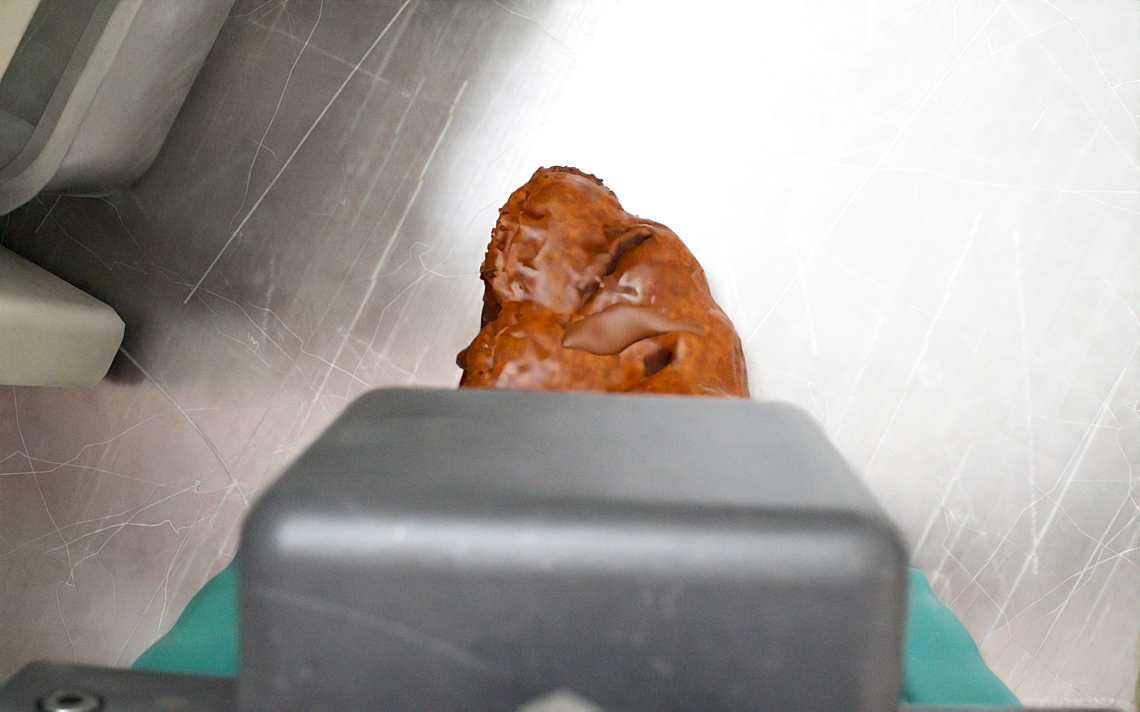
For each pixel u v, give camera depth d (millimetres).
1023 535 214
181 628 144
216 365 234
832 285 219
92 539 236
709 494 69
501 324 202
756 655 66
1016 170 216
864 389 218
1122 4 214
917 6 219
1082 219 214
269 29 234
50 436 238
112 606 235
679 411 92
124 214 237
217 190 235
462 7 230
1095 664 211
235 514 232
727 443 82
